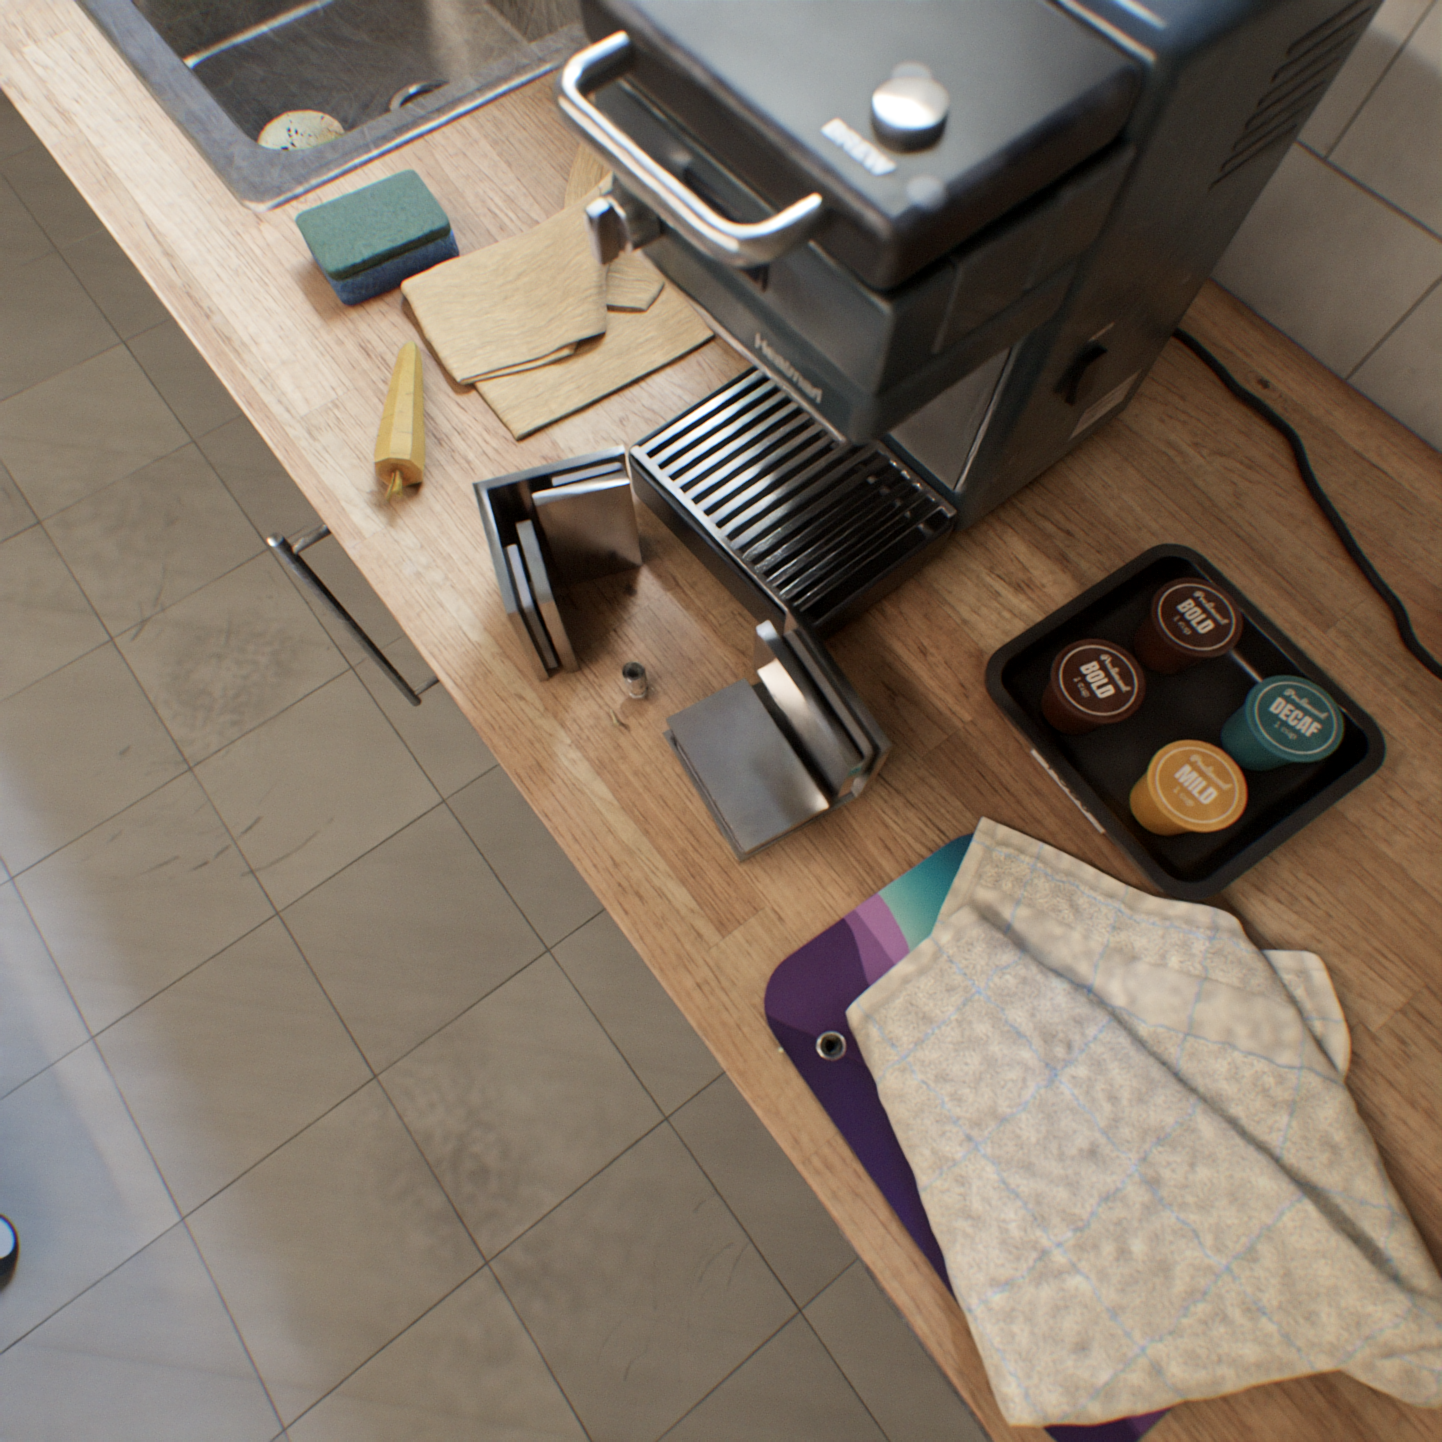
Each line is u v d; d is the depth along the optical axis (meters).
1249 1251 0.394
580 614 0.560
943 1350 0.422
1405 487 0.588
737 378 0.571
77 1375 1.194
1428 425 0.591
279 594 1.599
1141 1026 0.452
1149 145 0.326
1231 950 0.449
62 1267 1.236
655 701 0.539
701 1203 1.255
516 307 0.633
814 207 0.280
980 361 0.372
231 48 0.997
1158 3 0.301
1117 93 0.291
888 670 0.545
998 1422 0.413
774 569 0.556
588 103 0.297
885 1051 0.444
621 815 0.514
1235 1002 0.442
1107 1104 0.419
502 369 0.618
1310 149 0.553
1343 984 0.479
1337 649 0.548
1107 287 0.403
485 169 0.696
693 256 0.371
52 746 1.501
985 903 0.487
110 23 0.747
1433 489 0.587
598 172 0.687
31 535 1.645
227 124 0.710
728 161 0.307
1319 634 0.551
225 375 0.627
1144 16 0.300
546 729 0.533
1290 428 0.597
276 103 0.967
